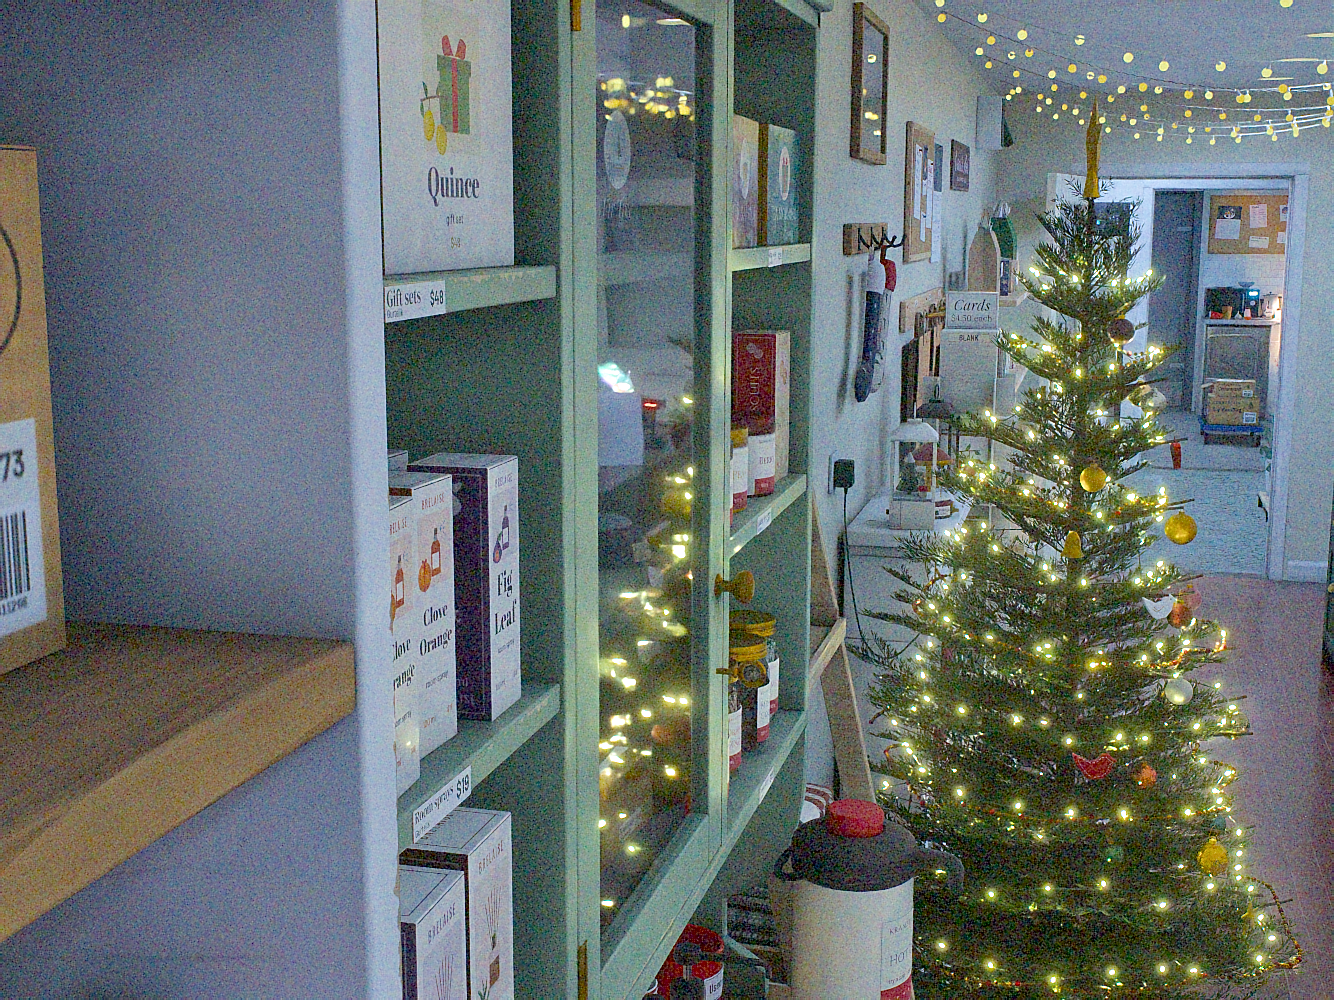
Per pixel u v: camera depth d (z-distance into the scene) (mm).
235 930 539
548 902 1093
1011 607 3051
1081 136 8254
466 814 1037
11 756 398
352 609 508
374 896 526
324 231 490
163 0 492
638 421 1503
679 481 1502
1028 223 8391
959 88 6192
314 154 487
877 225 4035
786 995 2060
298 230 492
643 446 1505
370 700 516
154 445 518
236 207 497
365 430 504
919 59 4901
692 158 1398
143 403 516
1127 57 3973
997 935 3061
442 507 921
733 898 2192
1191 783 3093
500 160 972
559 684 1065
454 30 899
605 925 1280
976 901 2884
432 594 915
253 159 493
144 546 525
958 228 6421
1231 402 13206
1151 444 2959
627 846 1429
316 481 505
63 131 508
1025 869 2980
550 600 1057
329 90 483
